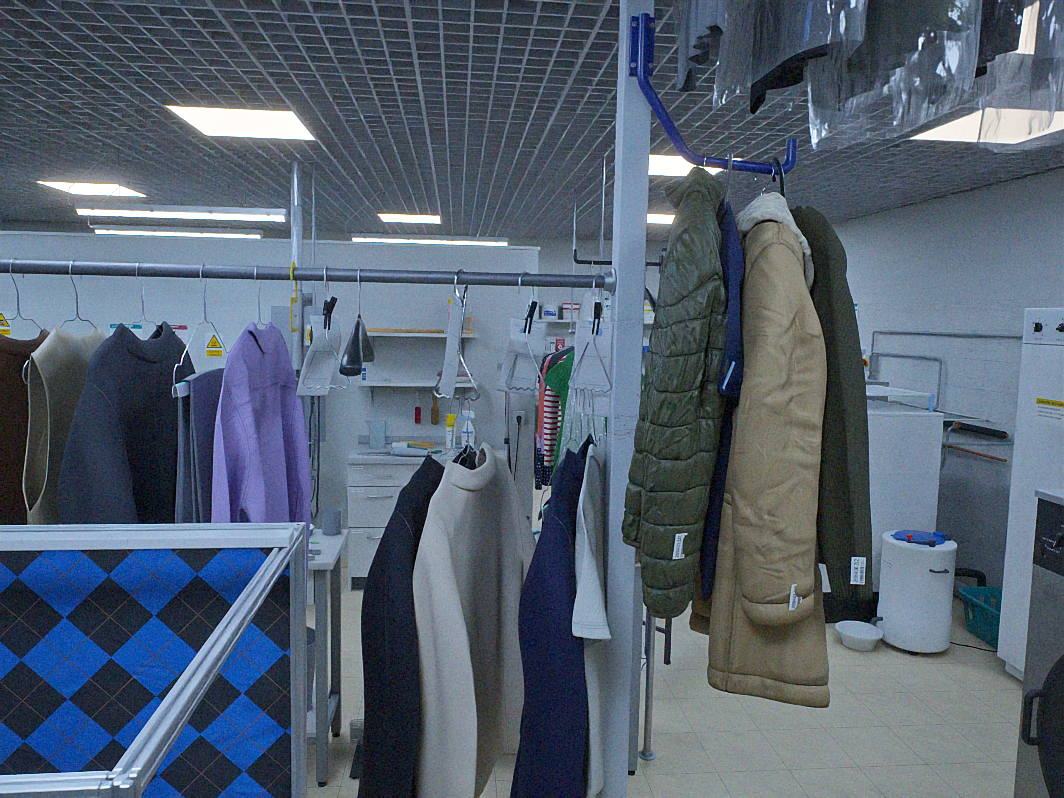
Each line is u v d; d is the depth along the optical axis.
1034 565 2.199
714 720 3.495
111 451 1.303
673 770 3.100
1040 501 2.181
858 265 6.729
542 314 8.870
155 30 2.632
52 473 1.380
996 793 2.992
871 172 4.711
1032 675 2.208
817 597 1.412
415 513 1.438
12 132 4.184
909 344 5.957
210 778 1.200
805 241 1.376
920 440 4.585
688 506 1.328
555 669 1.415
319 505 5.448
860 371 1.346
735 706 3.626
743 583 1.359
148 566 1.158
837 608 4.648
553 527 1.419
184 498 1.424
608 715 1.657
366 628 1.425
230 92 3.331
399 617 1.376
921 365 5.800
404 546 1.400
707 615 1.732
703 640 4.368
